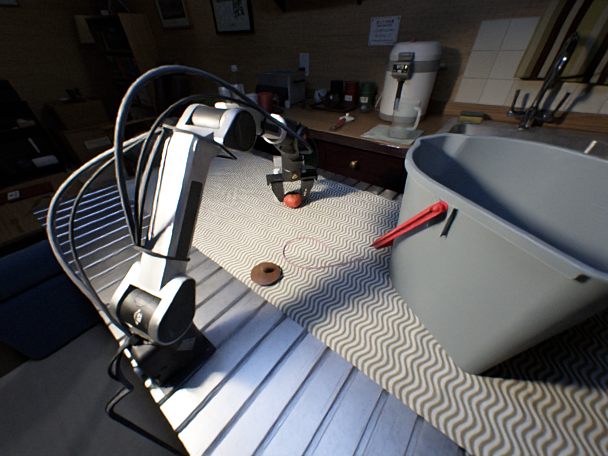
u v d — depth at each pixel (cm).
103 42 253.5
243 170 98.6
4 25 236.0
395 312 46.0
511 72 101.4
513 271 25.9
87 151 285.4
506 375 37.3
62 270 105.6
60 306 109.3
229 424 33.8
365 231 65.6
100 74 300.3
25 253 95.4
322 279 52.7
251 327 44.3
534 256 22.9
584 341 41.2
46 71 266.0
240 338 42.7
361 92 133.5
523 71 94.3
